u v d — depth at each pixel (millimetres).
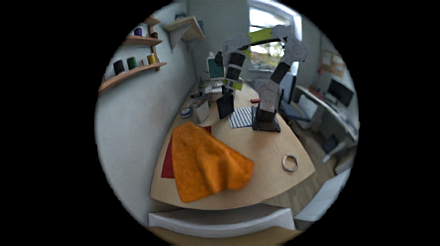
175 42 305
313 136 1040
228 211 250
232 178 167
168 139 308
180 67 507
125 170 87
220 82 636
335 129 678
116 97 82
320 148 824
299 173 170
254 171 207
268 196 147
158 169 203
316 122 967
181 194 155
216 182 182
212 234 76
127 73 81
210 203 146
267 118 330
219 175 204
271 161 223
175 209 210
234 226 101
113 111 76
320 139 951
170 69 373
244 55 236
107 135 54
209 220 146
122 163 85
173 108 439
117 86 77
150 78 223
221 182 189
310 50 599
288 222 70
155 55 202
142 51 128
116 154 73
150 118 244
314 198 336
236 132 324
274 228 62
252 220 118
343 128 480
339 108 548
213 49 738
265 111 308
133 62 90
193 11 303
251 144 278
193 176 199
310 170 163
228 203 146
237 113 415
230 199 154
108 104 57
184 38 433
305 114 804
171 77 398
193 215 180
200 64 849
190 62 728
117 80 57
